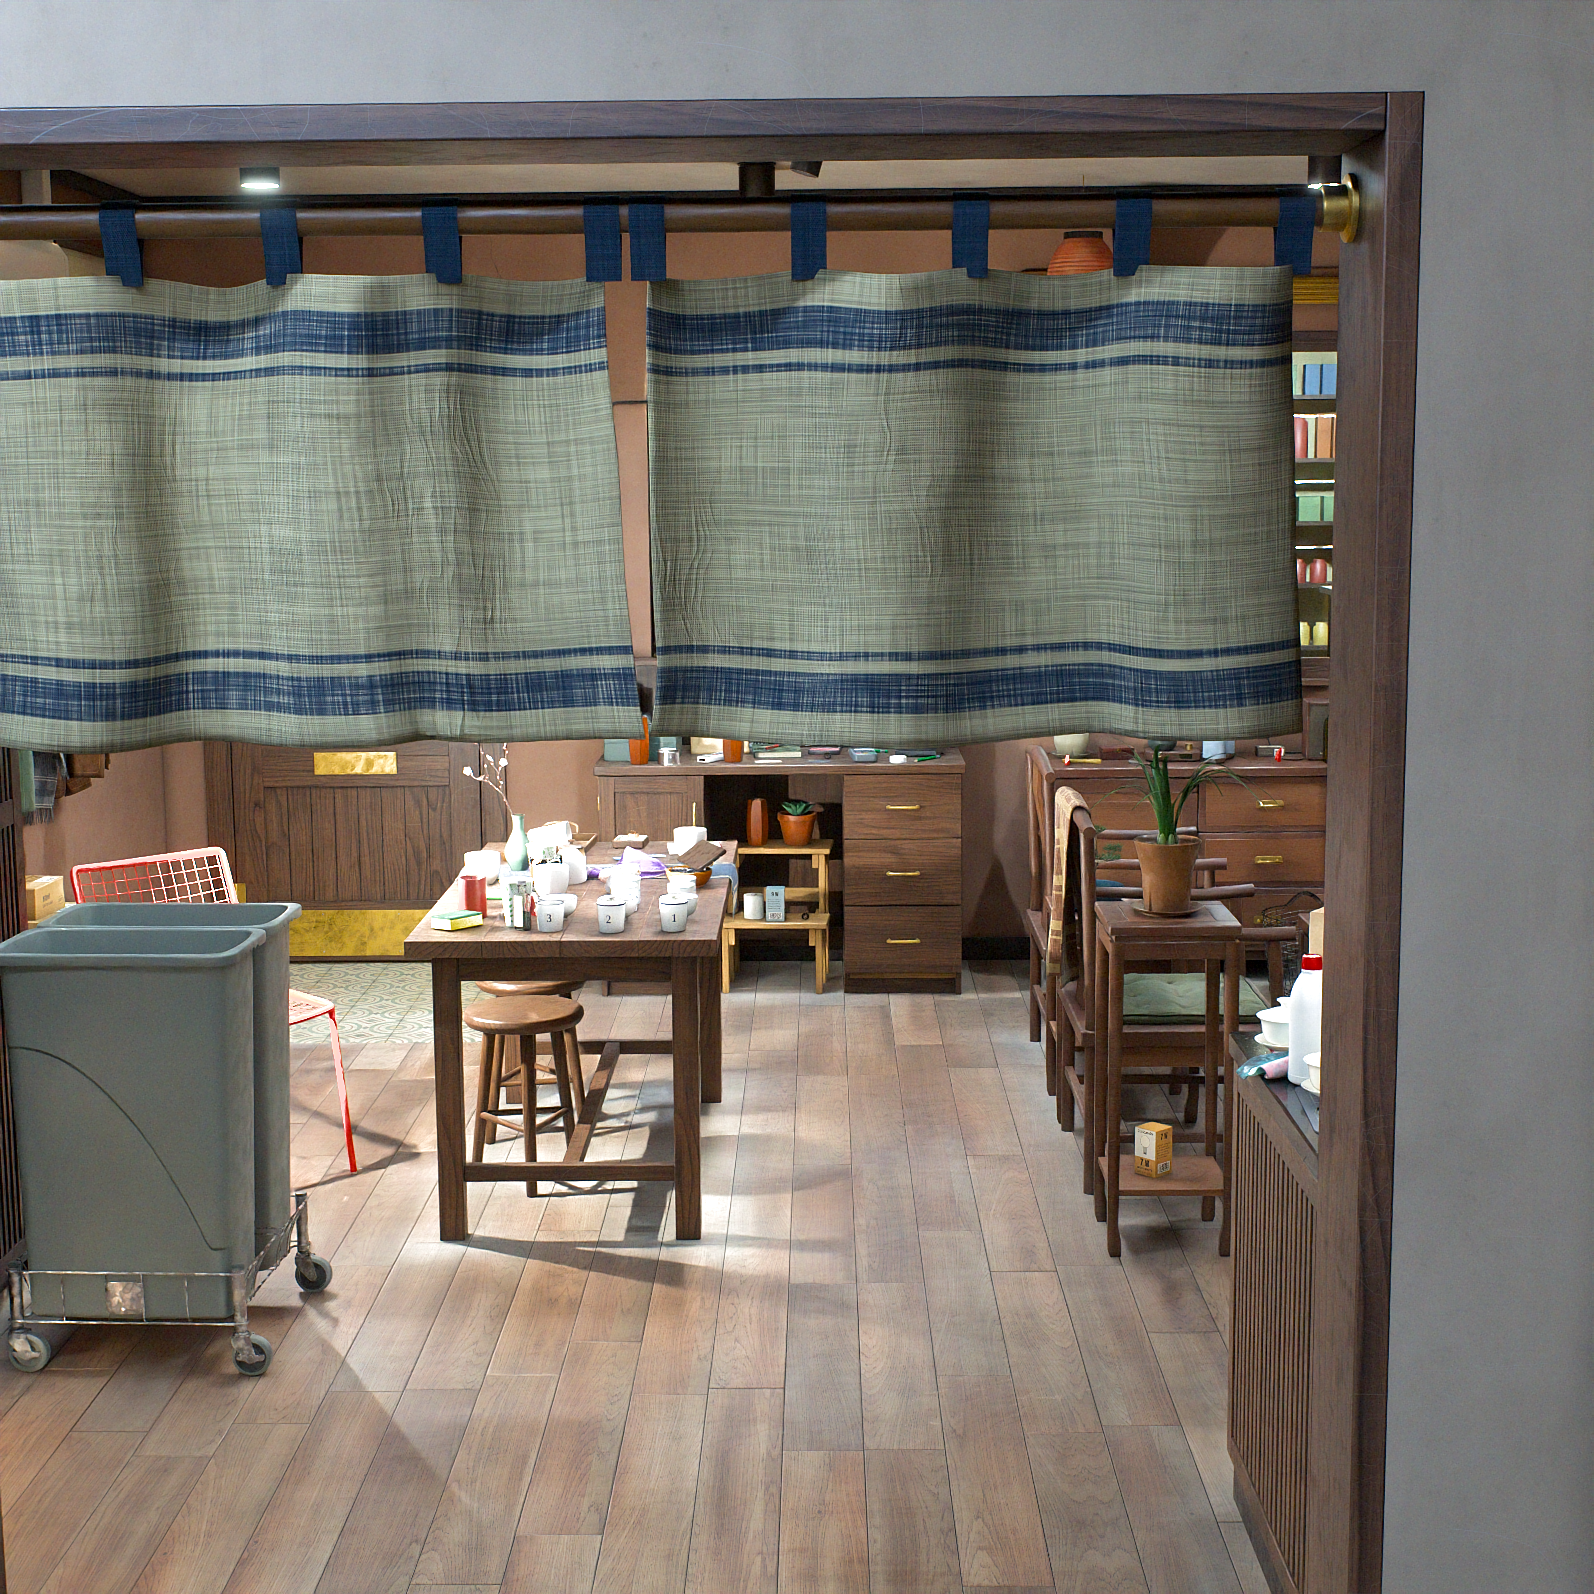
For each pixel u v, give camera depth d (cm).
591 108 139.9
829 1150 636.0
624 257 838.5
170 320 152.1
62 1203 480.9
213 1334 506.8
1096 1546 405.2
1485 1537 151.9
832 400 149.3
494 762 863.3
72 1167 479.5
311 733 153.7
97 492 150.1
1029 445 152.9
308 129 140.3
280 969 510.5
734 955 838.8
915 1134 650.1
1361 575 146.6
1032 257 836.4
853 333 148.0
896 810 805.7
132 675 152.6
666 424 151.8
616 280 149.5
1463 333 141.1
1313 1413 162.8
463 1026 777.7
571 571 153.4
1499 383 141.5
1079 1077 649.5
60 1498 427.6
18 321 147.7
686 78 139.7
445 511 151.5
